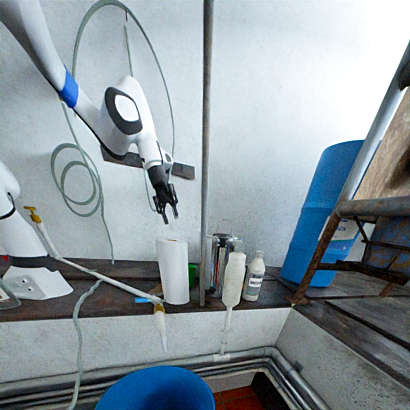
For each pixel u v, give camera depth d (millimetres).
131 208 975
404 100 471
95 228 988
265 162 1013
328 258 973
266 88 825
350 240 922
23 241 530
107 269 927
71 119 725
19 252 539
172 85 742
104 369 761
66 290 674
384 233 584
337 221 655
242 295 847
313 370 810
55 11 578
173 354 859
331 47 799
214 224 1156
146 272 961
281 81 824
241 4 665
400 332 696
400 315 858
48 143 749
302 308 837
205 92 356
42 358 654
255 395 1306
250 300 831
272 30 723
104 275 847
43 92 667
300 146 1011
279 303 858
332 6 727
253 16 689
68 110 709
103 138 552
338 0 721
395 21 803
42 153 762
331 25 758
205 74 341
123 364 803
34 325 562
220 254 677
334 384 714
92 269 900
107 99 468
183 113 802
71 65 648
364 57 850
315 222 904
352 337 654
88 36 621
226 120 856
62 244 993
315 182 859
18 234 516
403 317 839
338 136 1032
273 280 1163
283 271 1179
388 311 886
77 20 597
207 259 704
